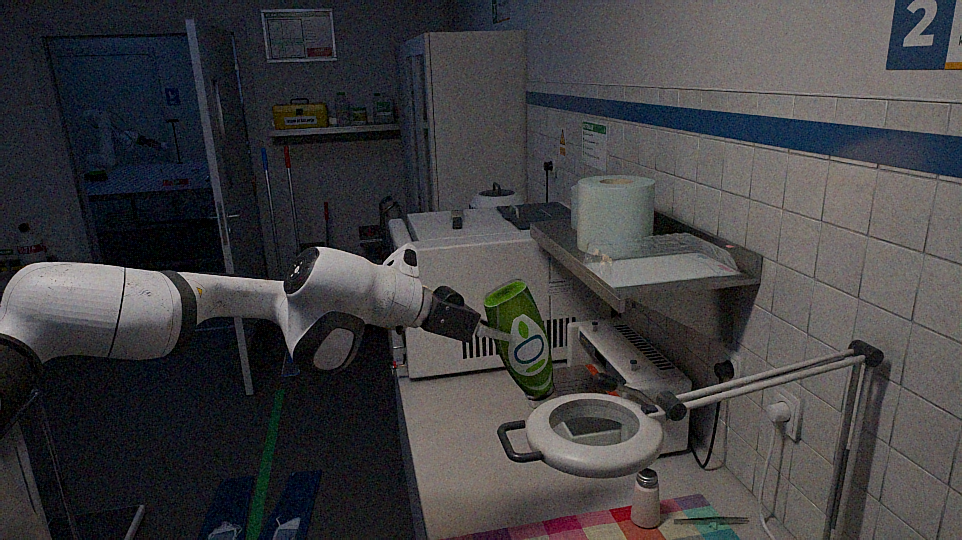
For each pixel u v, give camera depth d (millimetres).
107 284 737
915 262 889
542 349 1096
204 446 3225
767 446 1267
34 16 3927
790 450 1198
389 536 2557
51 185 4202
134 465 3087
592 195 1384
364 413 3482
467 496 1361
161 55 7386
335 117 4453
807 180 1084
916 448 918
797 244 1124
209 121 3254
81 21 3986
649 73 1619
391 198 4709
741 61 1244
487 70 2641
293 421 3427
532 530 1253
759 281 1236
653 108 1597
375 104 4281
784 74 1127
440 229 1943
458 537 1241
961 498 854
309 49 4299
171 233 7659
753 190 1232
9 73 3985
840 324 1041
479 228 1939
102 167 6039
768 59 1165
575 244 1507
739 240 1293
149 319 753
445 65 2601
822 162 1046
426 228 1962
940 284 854
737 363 1321
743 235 1278
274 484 2907
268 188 3776
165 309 765
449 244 1775
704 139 1385
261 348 4144
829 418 1087
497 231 1896
